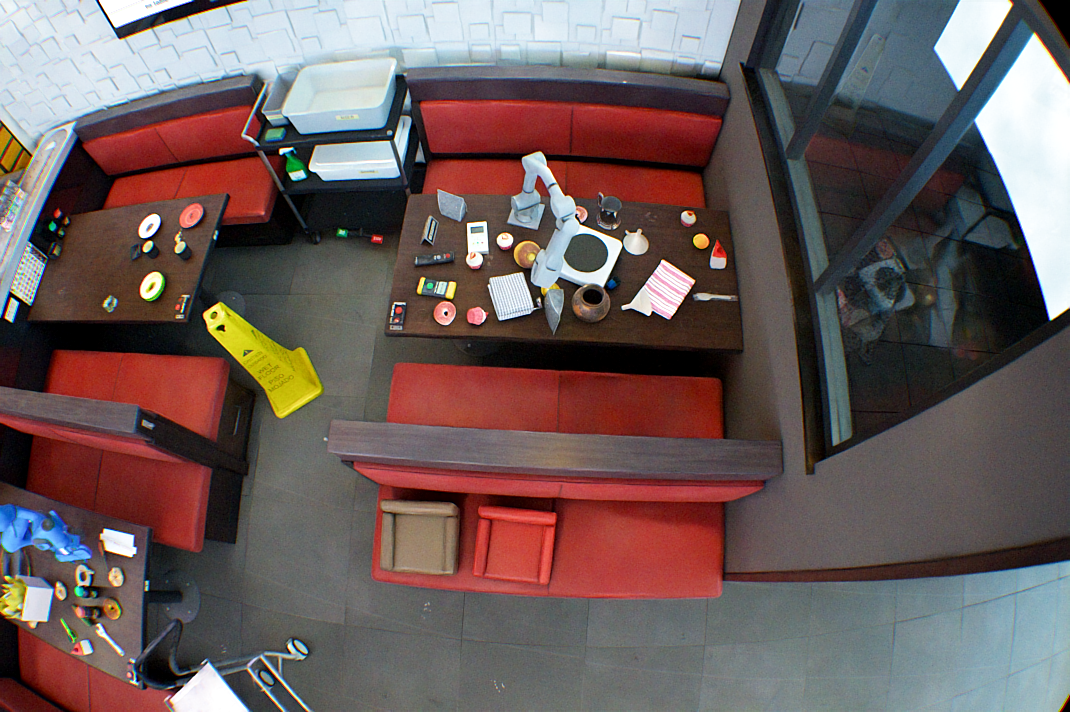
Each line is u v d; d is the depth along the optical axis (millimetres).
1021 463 649
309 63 2539
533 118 2577
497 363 3049
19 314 2374
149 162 2940
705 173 2862
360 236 3169
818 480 1489
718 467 1769
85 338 3059
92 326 3128
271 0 2096
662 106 2454
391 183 2817
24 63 2017
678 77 2355
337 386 3033
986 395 769
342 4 2176
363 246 3321
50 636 1851
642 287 2353
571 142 2732
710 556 2248
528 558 2195
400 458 1814
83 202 2853
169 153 2882
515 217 2462
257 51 2403
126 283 2473
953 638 2378
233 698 1674
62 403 1910
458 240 2452
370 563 2718
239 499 2820
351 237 3347
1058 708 2001
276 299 3227
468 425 2470
